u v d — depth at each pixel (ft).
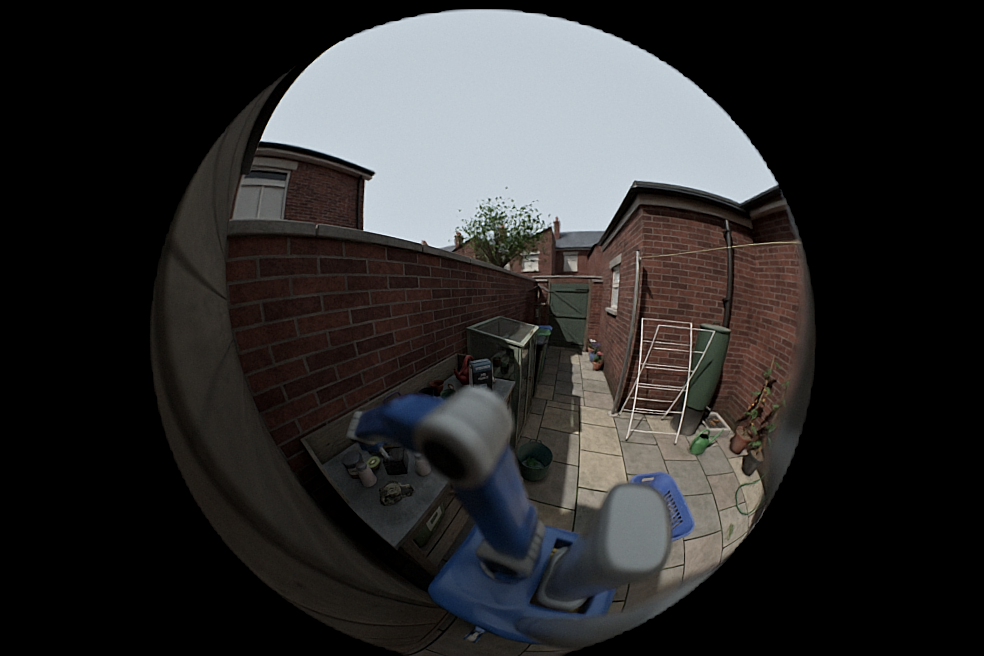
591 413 6.900
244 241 0.958
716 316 4.230
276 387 1.457
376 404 2.696
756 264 2.613
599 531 0.443
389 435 0.792
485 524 0.635
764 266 2.155
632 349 6.159
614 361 8.469
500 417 0.662
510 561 0.622
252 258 1.093
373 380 2.744
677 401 5.511
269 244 1.229
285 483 0.675
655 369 5.802
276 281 1.395
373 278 2.584
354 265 2.269
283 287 1.480
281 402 1.498
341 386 2.248
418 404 0.811
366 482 1.630
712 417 4.489
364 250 2.365
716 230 3.452
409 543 1.303
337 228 1.882
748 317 3.365
